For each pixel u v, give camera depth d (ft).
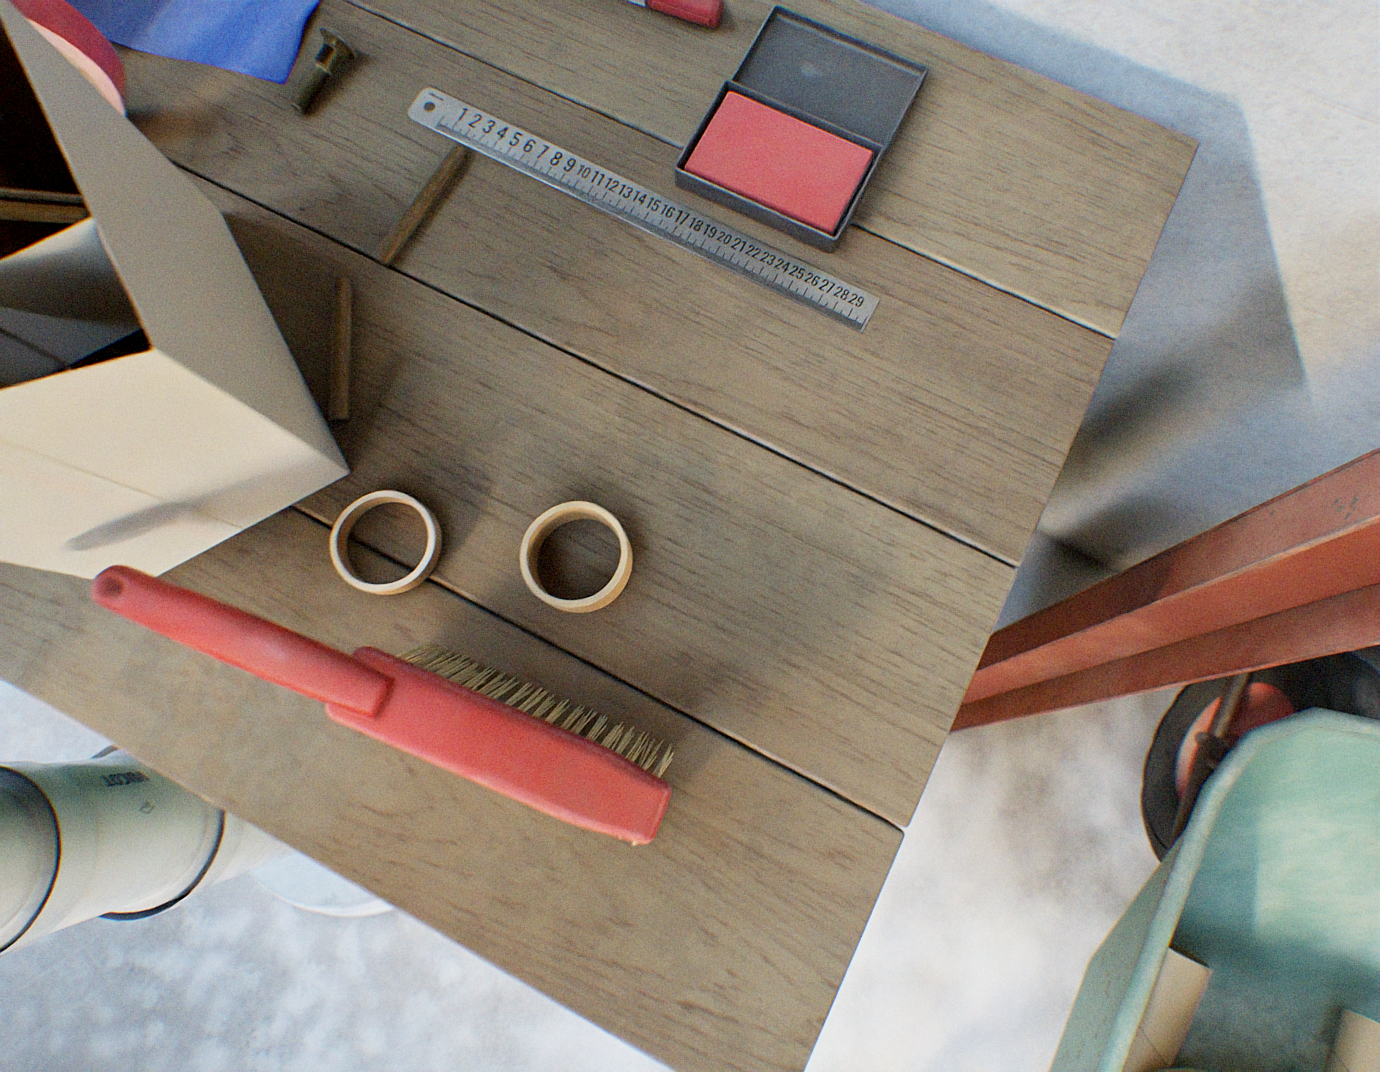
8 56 1.072
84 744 3.866
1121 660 2.382
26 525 1.018
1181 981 2.270
